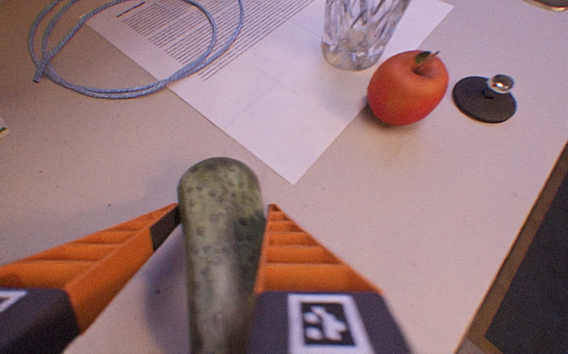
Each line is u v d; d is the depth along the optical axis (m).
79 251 0.097
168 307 0.155
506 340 0.899
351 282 0.081
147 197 0.188
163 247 0.171
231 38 0.261
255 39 0.268
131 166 0.199
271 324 0.059
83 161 0.201
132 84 0.239
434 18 0.286
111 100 0.230
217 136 0.213
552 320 0.928
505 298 0.960
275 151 0.205
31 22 0.281
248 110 0.224
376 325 0.059
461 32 0.277
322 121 0.219
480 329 0.914
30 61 0.253
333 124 0.217
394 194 0.190
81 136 0.212
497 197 0.189
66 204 0.185
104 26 0.276
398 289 0.160
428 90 0.170
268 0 0.300
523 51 0.263
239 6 0.294
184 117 0.222
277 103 0.228
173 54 0.257
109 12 0.288
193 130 0.215
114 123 0.218
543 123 0.221
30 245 0.172
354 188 0.192
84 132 0.214
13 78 0.242
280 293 0.070
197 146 0.208
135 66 0.250
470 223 0.180
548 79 0.245
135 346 0.146
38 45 0.264
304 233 0.108
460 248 0.172
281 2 0.298
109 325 0.151
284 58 0.255
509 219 0.181
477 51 0.263
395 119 0.192
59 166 0.199
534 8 0.298
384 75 0.180
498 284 0.982
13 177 0.195
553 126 0.219
